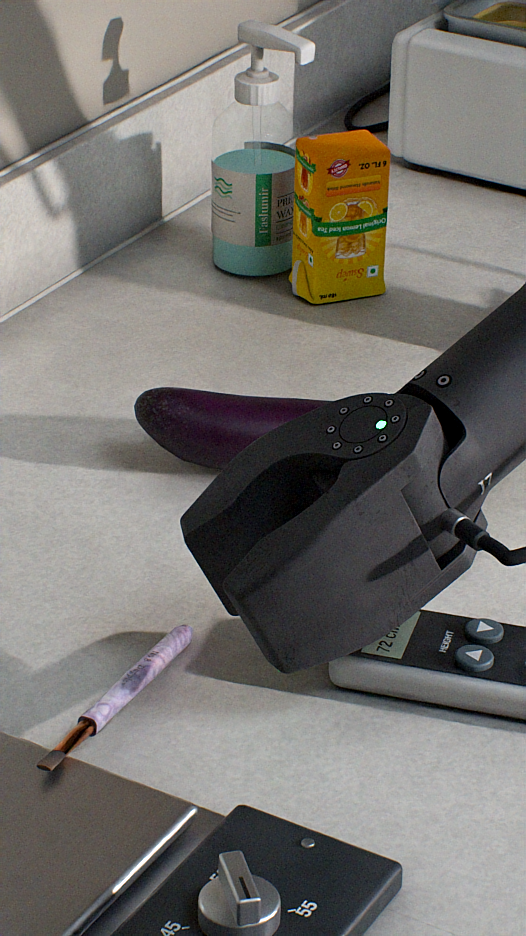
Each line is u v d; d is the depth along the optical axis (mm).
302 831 978
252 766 1045
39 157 1471
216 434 1257
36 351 1424
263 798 1024
